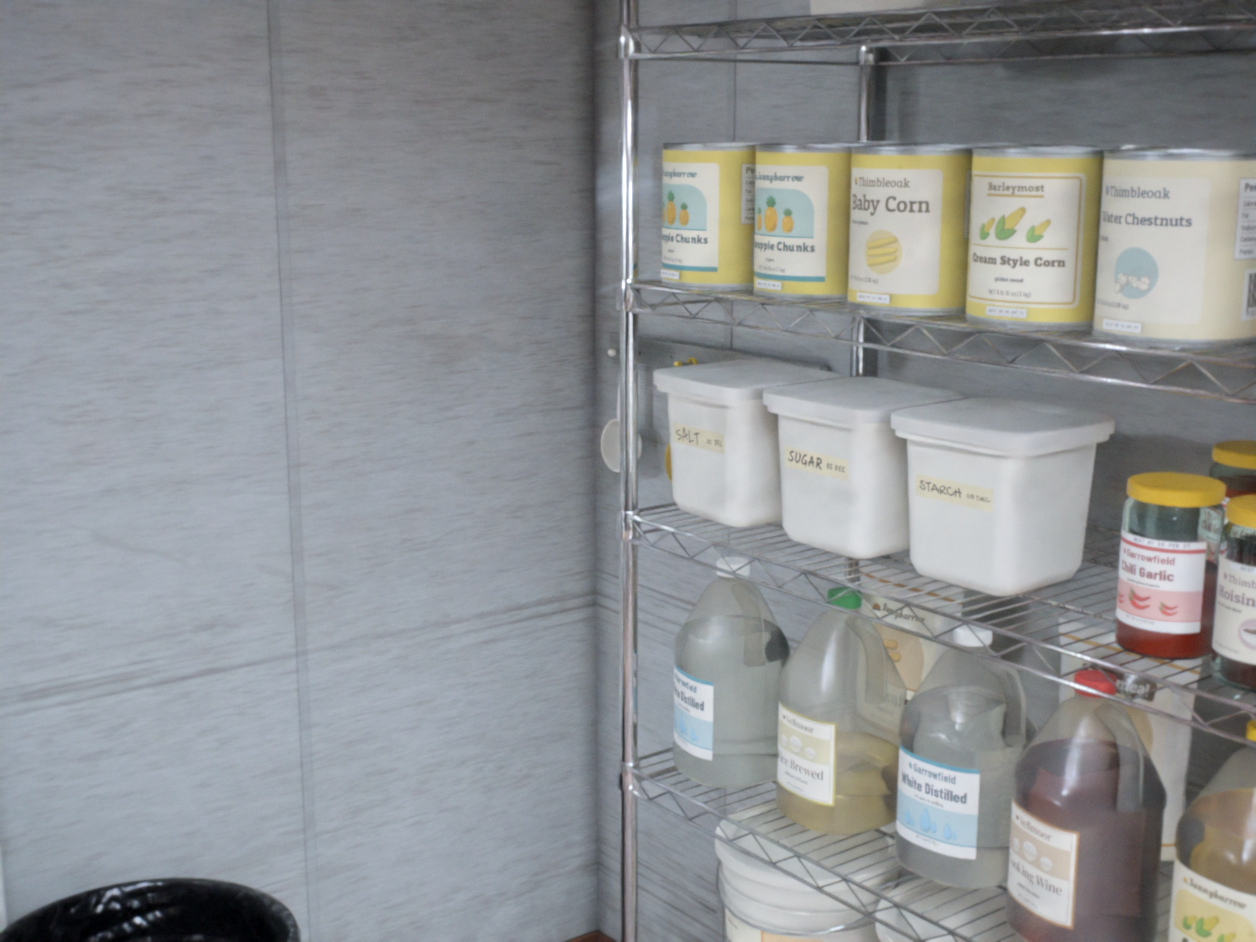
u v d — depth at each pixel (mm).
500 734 3004
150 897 2403
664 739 2973
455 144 2736
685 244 2037
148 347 2472
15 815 2468
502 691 2990
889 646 2282
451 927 3010
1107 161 1554
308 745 2757
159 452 2510
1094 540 2155
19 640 2427
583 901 3198
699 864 2938
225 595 2619
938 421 1794
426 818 2934
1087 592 2175
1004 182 1639
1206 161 1479
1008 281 1653
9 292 2333
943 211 1748
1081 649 2039
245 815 2708
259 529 2636
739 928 2236
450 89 2713
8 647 2418
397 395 2750
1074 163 1610
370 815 2860
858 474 1913
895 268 1769
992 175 1650
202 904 2410
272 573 2663
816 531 1982
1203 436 2005
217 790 2669
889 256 1770
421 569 2838
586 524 3044
